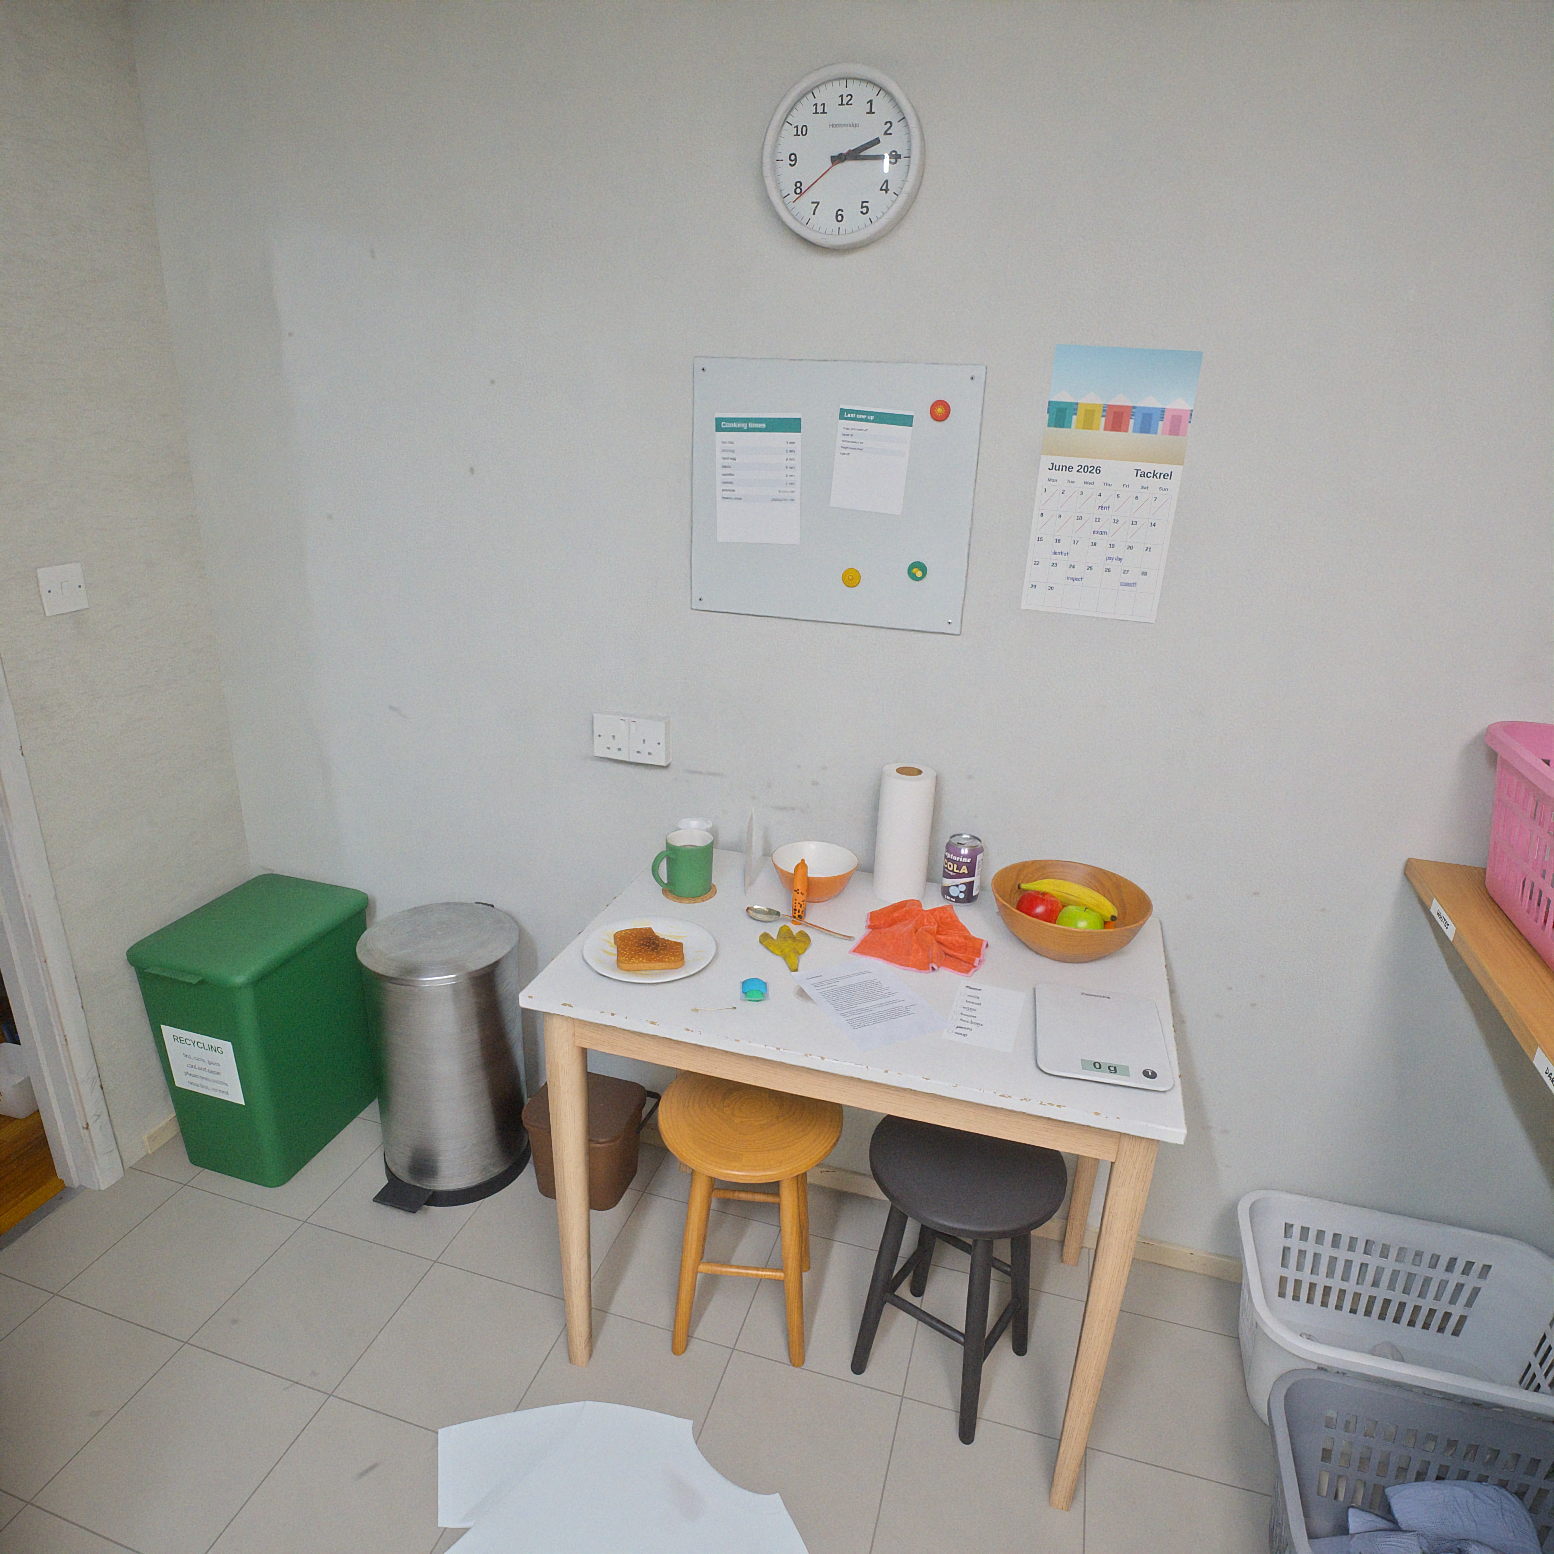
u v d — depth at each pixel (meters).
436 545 1.910
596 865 2.043
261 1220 1.974
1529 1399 1.417
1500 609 1.446
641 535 1.787
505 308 1.723
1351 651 1.522
